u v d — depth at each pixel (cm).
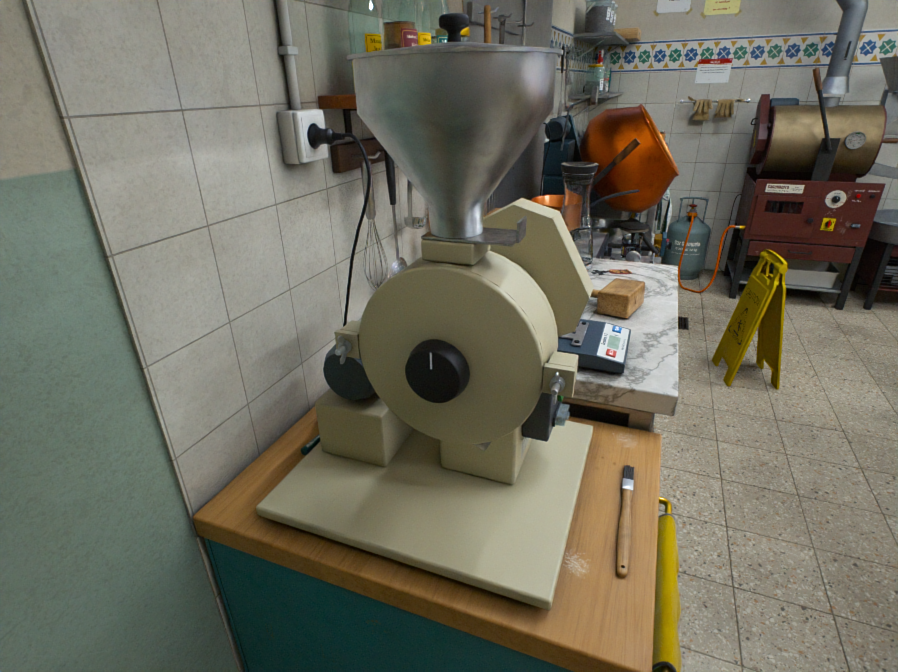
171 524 75.9
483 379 56.8
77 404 60.4
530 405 56.4
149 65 61.7
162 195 65.8
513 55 41.3
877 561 162.1
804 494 188.7
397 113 43.4
